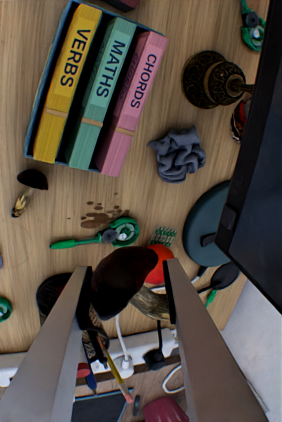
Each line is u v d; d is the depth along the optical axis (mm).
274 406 503
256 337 573
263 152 152
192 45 294
